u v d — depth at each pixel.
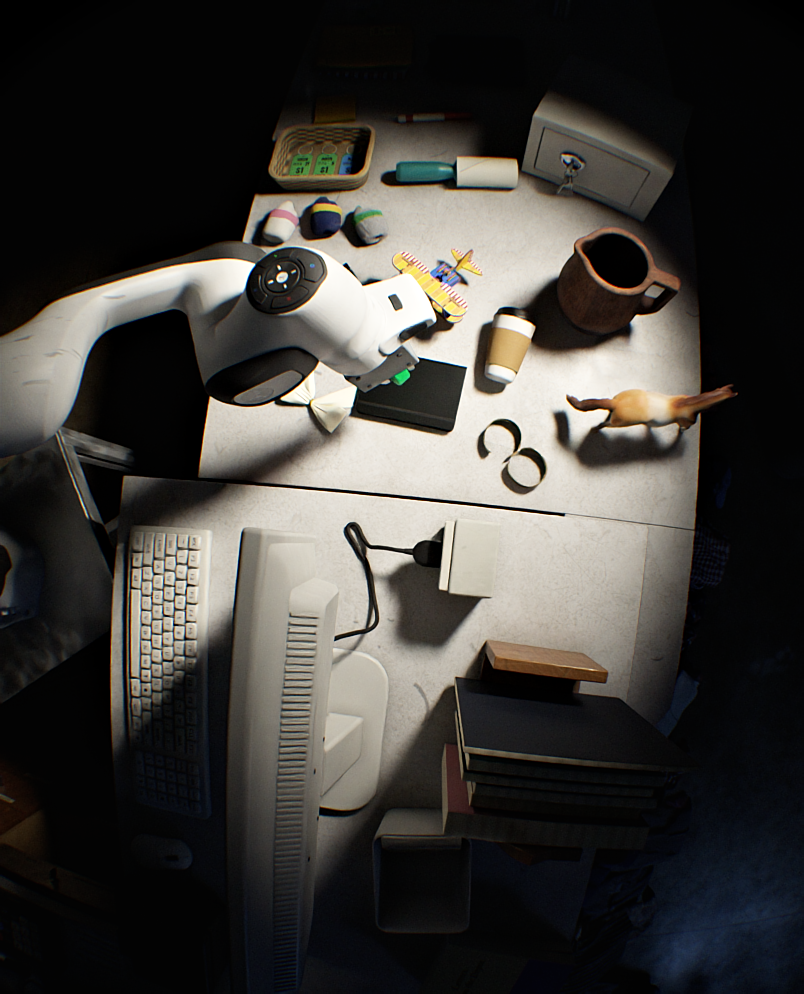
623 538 0.832
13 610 0.905
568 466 0.901
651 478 0.899
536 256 0.896
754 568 1.741
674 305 0.894
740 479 1.738
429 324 0.609
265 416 0.907
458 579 0.744
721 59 1.704
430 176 0.864
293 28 1.732
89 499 0.974
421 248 0.899
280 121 0.898
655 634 0.902
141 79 1.745
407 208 0.898
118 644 0.845
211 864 0.848
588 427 0.900
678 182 0.889
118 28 1.432
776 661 1.744
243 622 0.419
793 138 1.707
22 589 0.889
